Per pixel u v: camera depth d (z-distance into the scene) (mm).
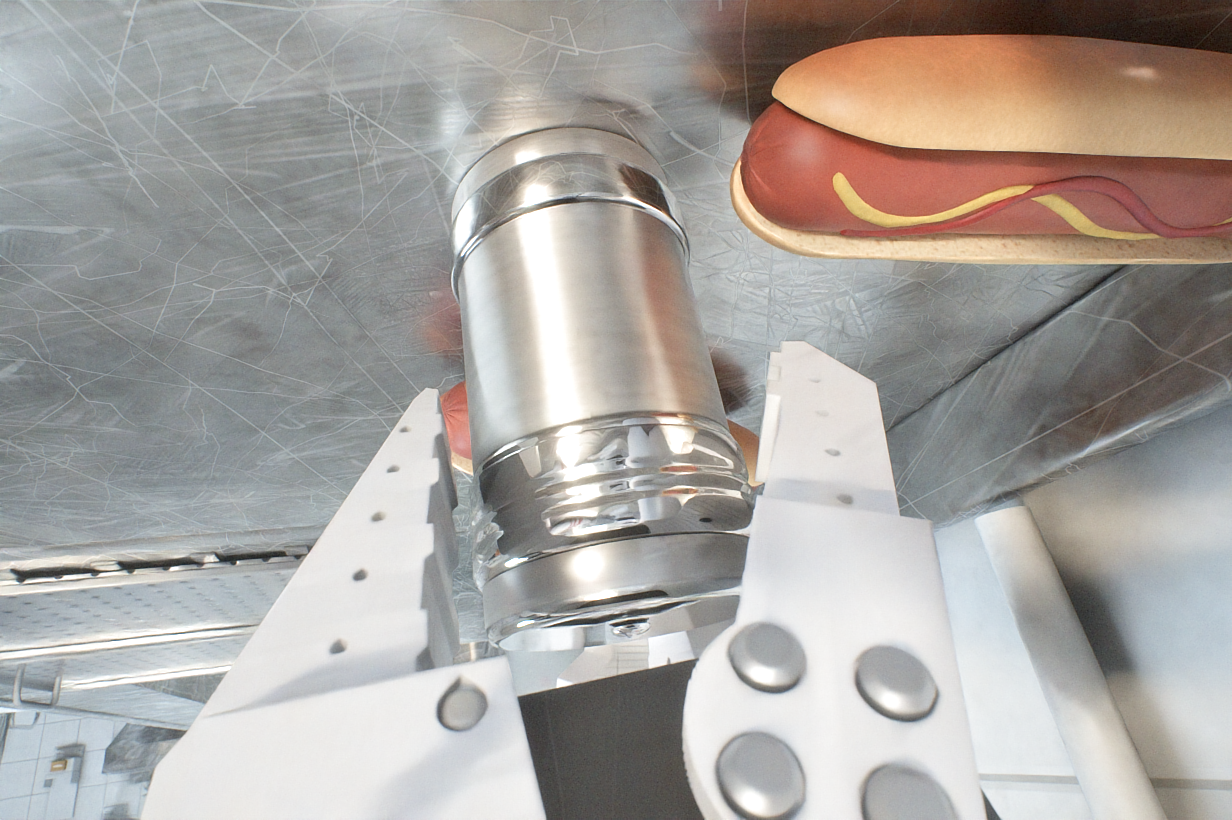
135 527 297
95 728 3297
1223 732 209
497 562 106
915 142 110
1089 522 248
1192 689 217
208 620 473
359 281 169
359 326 186
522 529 104
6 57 107
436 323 190
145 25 105
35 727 3248
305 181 138
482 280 129
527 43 118
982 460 270
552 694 63
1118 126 116
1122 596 237
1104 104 114
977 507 277
